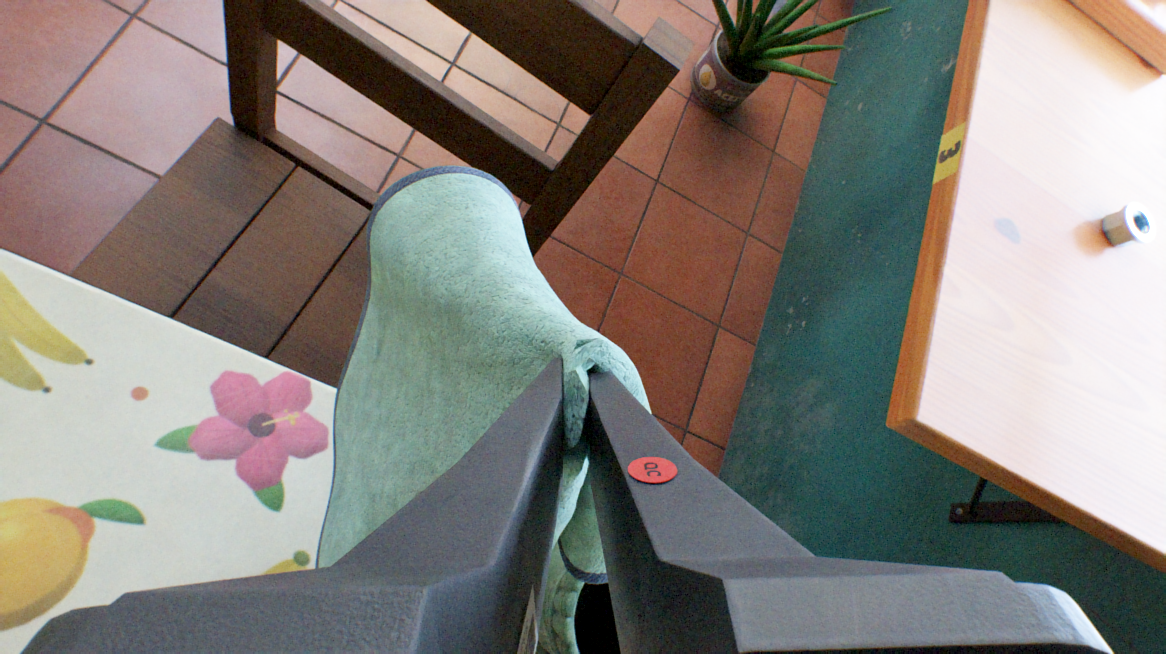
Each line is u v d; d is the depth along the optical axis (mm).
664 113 1633
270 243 800
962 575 52
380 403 216
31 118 1137
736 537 76
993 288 503
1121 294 560
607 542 106
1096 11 633
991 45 575
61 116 1154
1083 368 520
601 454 105
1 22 1156
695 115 1667
